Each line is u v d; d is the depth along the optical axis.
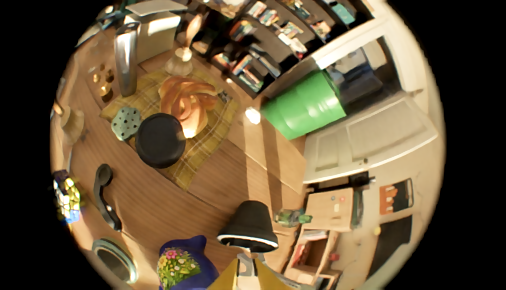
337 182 1.708
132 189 0.146
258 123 0.376
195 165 0.233
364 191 1.189
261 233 0.154
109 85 0.123
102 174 0.103
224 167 0.271
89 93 0.094
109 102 0.140
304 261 1.099
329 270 0.717
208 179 0.242
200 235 0.189
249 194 0.285
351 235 0.940
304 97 1.046
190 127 0.208
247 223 0.175
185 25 0.985
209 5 0.685
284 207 0.336
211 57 1.268
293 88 1.149
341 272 0.587
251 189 0.293
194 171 0.228
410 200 0.402
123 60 0.095
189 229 0.183
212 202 0.230
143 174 0.168
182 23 0.912
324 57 1.033
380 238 0.514
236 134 0.317
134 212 0.133
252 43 1.218
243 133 0.331
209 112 0.288
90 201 0.071
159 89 0.213
